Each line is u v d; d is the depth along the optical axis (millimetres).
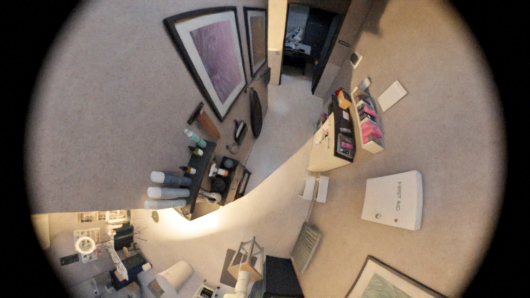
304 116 2179
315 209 1427
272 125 2098
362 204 605
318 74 1874
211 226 1495
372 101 660
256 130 1640
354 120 1007
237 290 415
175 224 1435
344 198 887
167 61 180
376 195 421
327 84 1926
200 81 375
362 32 467
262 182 1759
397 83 302
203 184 731
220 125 759
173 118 337
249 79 914
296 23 1747
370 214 408
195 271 1078
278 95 2385
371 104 674
